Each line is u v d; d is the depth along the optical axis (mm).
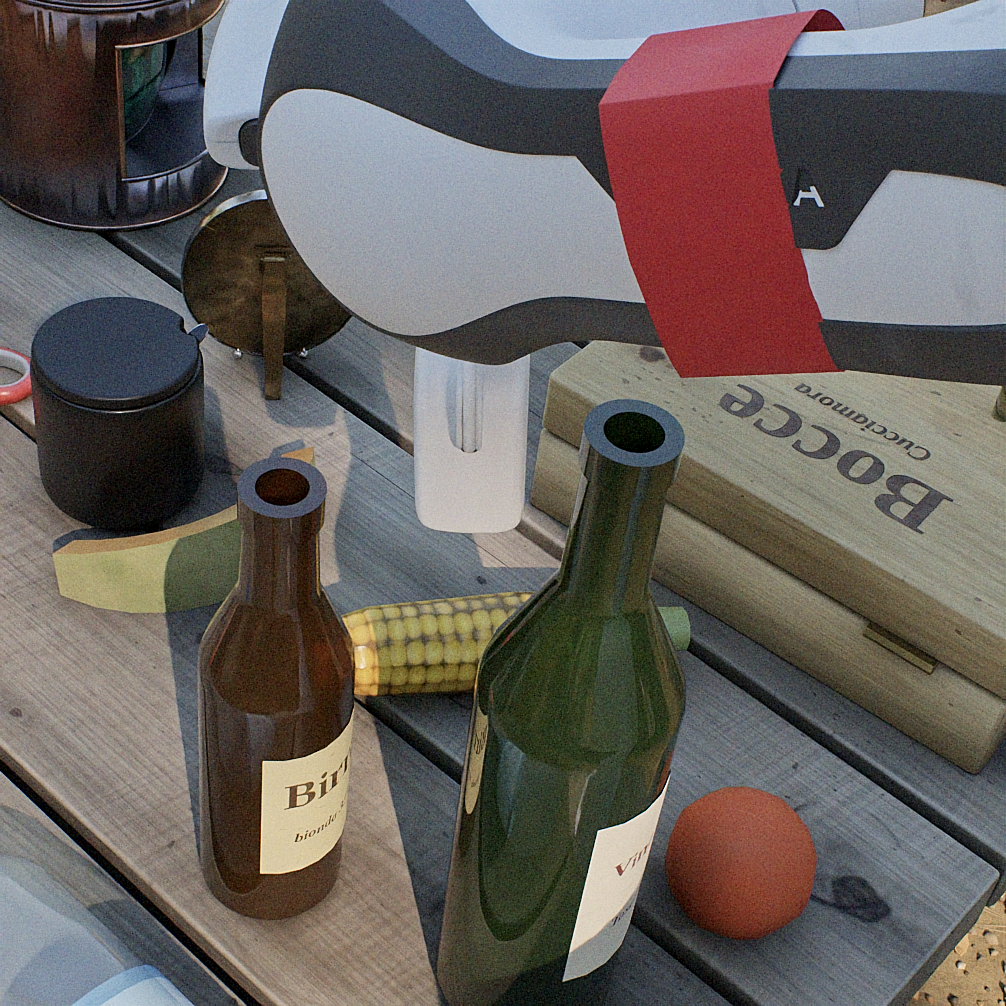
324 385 1013
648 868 788
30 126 1046
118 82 1022
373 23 384
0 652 840
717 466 853
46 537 897
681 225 335
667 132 328
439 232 387
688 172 329
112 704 824
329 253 415
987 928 1680
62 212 1080
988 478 867
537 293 385
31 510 910
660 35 349
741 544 869
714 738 846
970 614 798
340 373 1014
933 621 811
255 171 1153
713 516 867
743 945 764
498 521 591
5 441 945
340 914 755
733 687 871
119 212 1081
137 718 819
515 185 368
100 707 822
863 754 849
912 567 816
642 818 625
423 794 805
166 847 770
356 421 985
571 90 348
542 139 357
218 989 723
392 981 734
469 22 379
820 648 866
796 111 313
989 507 851
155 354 866
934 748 852
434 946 748
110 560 850
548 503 940
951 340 317
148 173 1079
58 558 856
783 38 326
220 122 547
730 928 736
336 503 936
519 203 370
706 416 879
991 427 896
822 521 832
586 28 389
